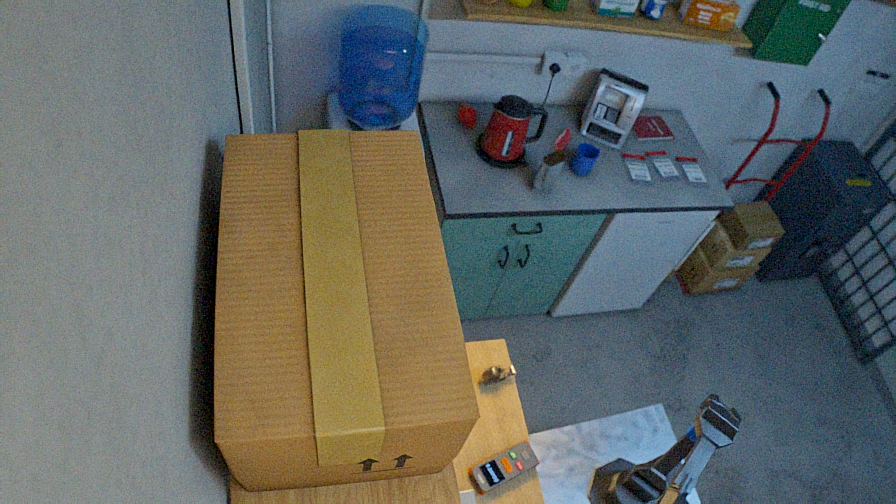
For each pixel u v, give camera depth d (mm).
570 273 2408
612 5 1759
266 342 421
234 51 751
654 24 1825
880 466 2544
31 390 156
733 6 1818
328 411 397
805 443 2571
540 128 2001
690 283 2974
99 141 233
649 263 2462
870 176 2678
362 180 528
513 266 2278
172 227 380
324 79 2003
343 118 1933
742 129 2618
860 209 2643
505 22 1930
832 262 3180
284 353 419
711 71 2265
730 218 2709
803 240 2802
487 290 2402
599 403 2549
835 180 2587
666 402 2601
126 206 274
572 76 2188
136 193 293
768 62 2260
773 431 2588
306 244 474
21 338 153
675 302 2953
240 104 830
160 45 344
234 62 787
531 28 1968
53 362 175
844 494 2428
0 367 138
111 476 217
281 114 2098
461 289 2356
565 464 1536
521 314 2760
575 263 2346
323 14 1781
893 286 2738
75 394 191
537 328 2729
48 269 177
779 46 2000
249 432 380
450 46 1981
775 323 2985
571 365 2642
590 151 2059
